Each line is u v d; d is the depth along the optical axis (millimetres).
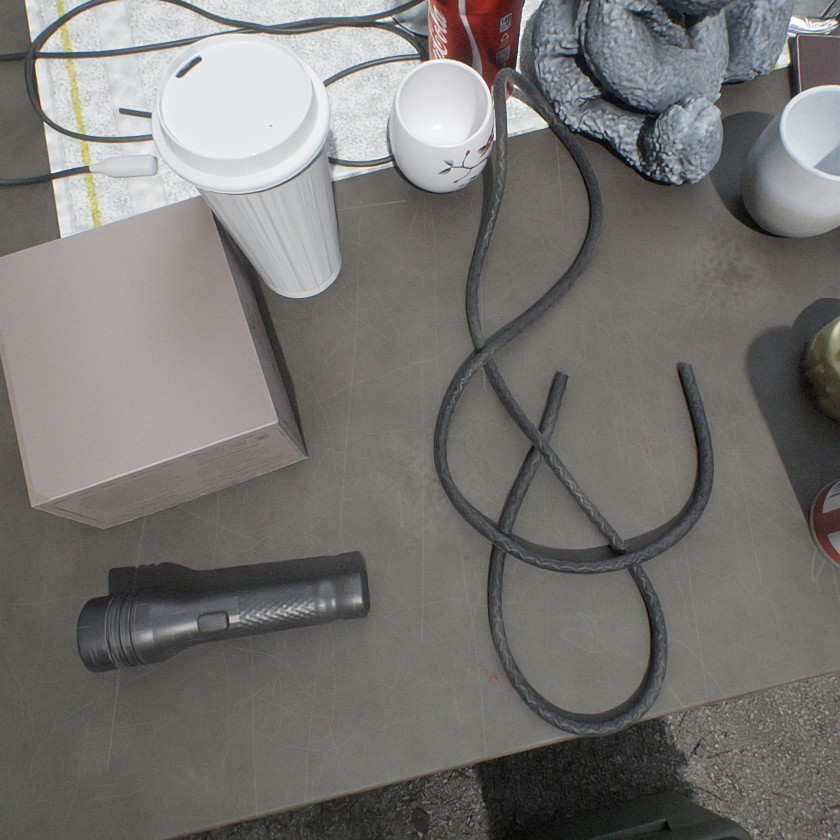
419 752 406
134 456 375
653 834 1022
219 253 411
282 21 565
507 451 459
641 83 467
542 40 490
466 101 494
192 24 565
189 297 403
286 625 404
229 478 440
